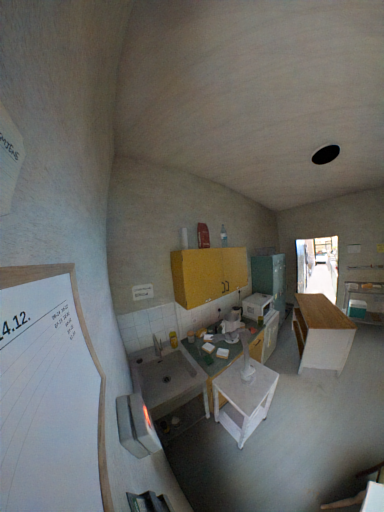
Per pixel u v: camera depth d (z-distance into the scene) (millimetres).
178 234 1294
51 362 92
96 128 317
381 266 1084
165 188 1218
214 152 1079
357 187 1268
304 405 591
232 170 1407
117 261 918
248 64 266
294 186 1708
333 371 795
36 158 91
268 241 2736
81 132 216
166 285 1179
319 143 731
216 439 494
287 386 901
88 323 318
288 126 657
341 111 336
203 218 1518
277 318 1565
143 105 500
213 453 365
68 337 168
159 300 1122
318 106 391
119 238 937
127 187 976
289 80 297
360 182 1102
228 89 440
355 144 544
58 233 206
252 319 1554
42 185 127
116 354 546
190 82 394
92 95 175
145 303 1036
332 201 1932
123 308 912
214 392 663
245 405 451
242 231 2035
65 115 116
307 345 1001
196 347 1079
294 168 1232
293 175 1395
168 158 1110
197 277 1055
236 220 1949
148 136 781
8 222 64
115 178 903
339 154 765
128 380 570
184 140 893
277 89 380
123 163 938
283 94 402
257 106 540
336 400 454
